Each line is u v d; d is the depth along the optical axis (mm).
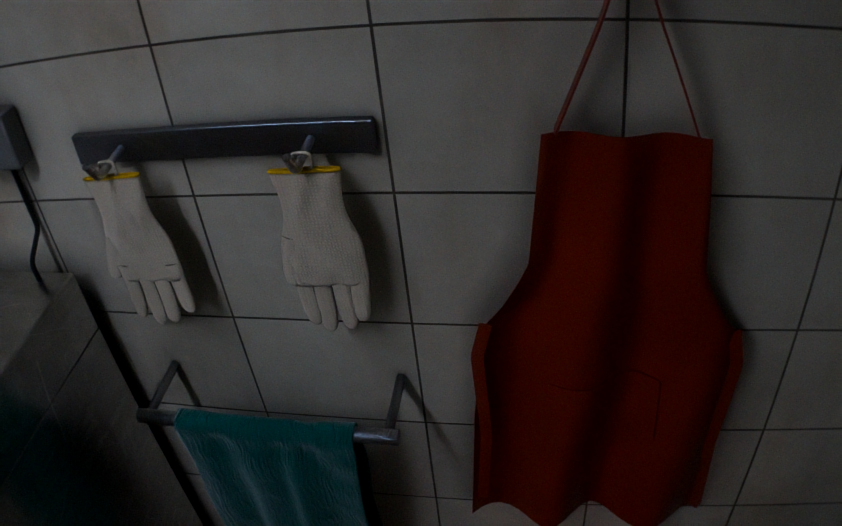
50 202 919
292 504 1044
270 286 948
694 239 742
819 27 617
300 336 998
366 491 1044
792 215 753
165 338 1050
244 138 794
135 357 1092
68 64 780
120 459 1063
